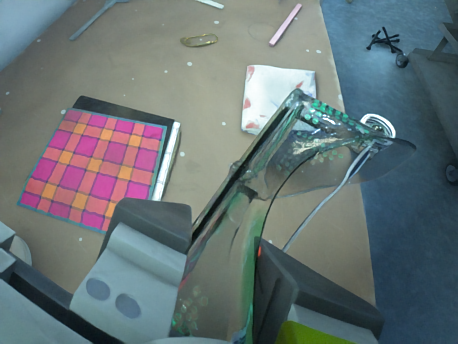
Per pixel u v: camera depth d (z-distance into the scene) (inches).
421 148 40.94
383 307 25.59
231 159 15.14
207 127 16.99
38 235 12.45
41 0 27.18
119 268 2.49
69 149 15.95
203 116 17.69
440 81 46.43
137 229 3.00
